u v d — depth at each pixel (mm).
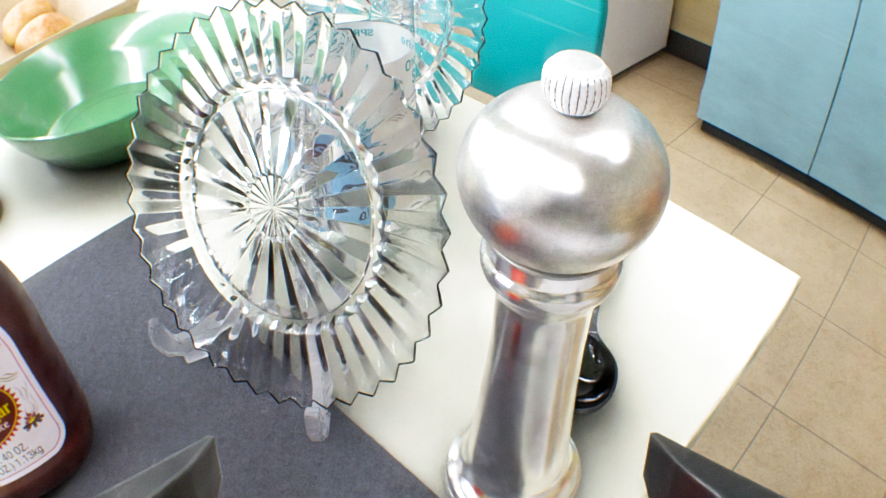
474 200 176
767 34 1590
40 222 458
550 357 219
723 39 1703
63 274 412
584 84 161
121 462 308
